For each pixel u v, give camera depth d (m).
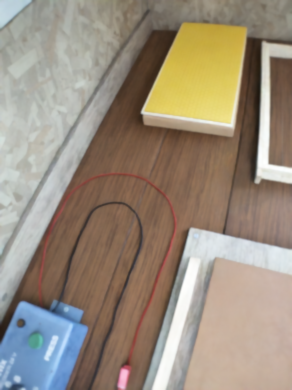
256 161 0.540
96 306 0.451
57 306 0.449
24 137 0.454
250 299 0.396
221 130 0.584
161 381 0.352
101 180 0.584
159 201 0.538
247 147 0.575
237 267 0.425
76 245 0.511
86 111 0.602
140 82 0.737
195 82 0.648
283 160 0.545
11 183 0.447
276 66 0.703
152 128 0.641
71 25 0.500
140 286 0.458
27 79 0.428
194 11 0.803
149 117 0.621
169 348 0.374
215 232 0.489
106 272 0.479
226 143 0.588
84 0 0.517
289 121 0.596
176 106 0.613
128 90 0.726
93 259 0.495
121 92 0.726
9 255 0.452
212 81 0.643
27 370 0.343
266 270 0.415
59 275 0.488
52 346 0.357
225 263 0.431
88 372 0.397
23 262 0.493
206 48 0.719
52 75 0.486
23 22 0.387
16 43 0.386
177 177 0.561
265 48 0.703
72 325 0.372
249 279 0.412
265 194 0.512
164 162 0.585
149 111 0.616
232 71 0.654
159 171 0.575
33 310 0.387
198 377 0.352
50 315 0.381
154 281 0.460
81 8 0.515
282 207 0.493
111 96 0.703
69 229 0.534
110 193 0.564
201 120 0.584
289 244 0.455
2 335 0.442
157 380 0.354
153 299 0.444
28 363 0.348
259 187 0.522
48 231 0.538
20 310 0.389
